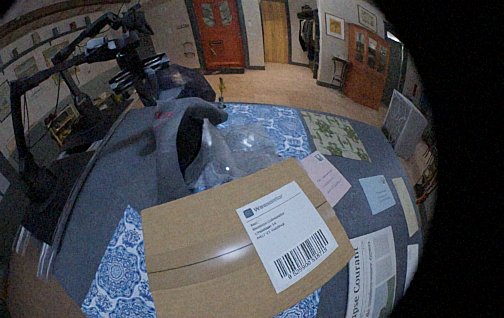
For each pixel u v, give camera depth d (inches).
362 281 3.97
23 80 6.22
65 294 28.65
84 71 89.96
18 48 25.44
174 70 68.13
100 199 15.57
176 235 7.15
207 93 73.43
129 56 10.23
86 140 23.08
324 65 78.30
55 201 14.39
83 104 23.43
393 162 8.39
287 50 135.66
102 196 15.82
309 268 4.47
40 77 7.80
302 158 13.65
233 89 101.61
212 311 4.41
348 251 4.05
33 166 13.55
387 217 5.74
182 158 17.12
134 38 7.98
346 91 76.70
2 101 31.17
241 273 5.34
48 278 8.50
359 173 10.25
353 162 11.35
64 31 54.12
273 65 144.93
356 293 3.65
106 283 9.09
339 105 70.20
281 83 101.06
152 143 20.37
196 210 7.88
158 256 6.53
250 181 8.35
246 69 137.17
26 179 11.62
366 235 6.18
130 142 21.92
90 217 14.09
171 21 112.83
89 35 13.19
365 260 4.94
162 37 130.41
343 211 8.81
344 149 12.80
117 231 12.48
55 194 14.77
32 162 13.50
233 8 91.25
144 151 19.57
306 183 7.33
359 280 4.22
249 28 100.89
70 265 10.24
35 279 30.23
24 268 32.97
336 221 5.33
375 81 44.86
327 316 3.93
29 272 32.07
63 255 11.04
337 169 11.59
